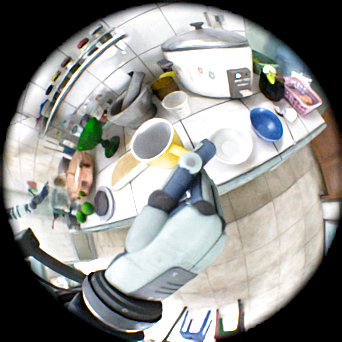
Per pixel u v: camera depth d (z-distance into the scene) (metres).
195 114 0.310
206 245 0.055
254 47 0.203
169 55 0.176
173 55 0.169
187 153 0.076
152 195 0.068
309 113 0.135
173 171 0.073
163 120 0.209
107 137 0.456
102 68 0.266
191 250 0.051
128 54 0.255
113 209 0.347
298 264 0.347
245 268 0.697
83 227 0.428
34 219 0.544
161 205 0.065
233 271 0.740
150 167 0.327
